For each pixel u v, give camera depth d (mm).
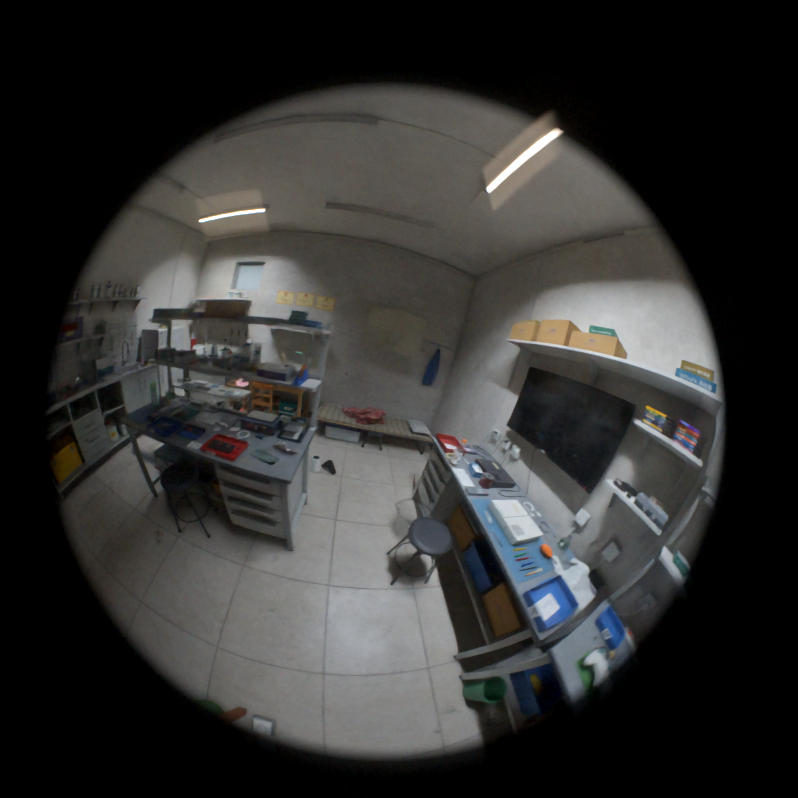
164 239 851
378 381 3095
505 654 583
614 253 444
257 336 2593
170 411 915
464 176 668
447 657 627
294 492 1247
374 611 907
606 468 639
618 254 416
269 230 1857
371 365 2983
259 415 1121
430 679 489
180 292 1693
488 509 1019
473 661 579
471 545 1291
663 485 297
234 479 864
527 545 771
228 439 924
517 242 1229
